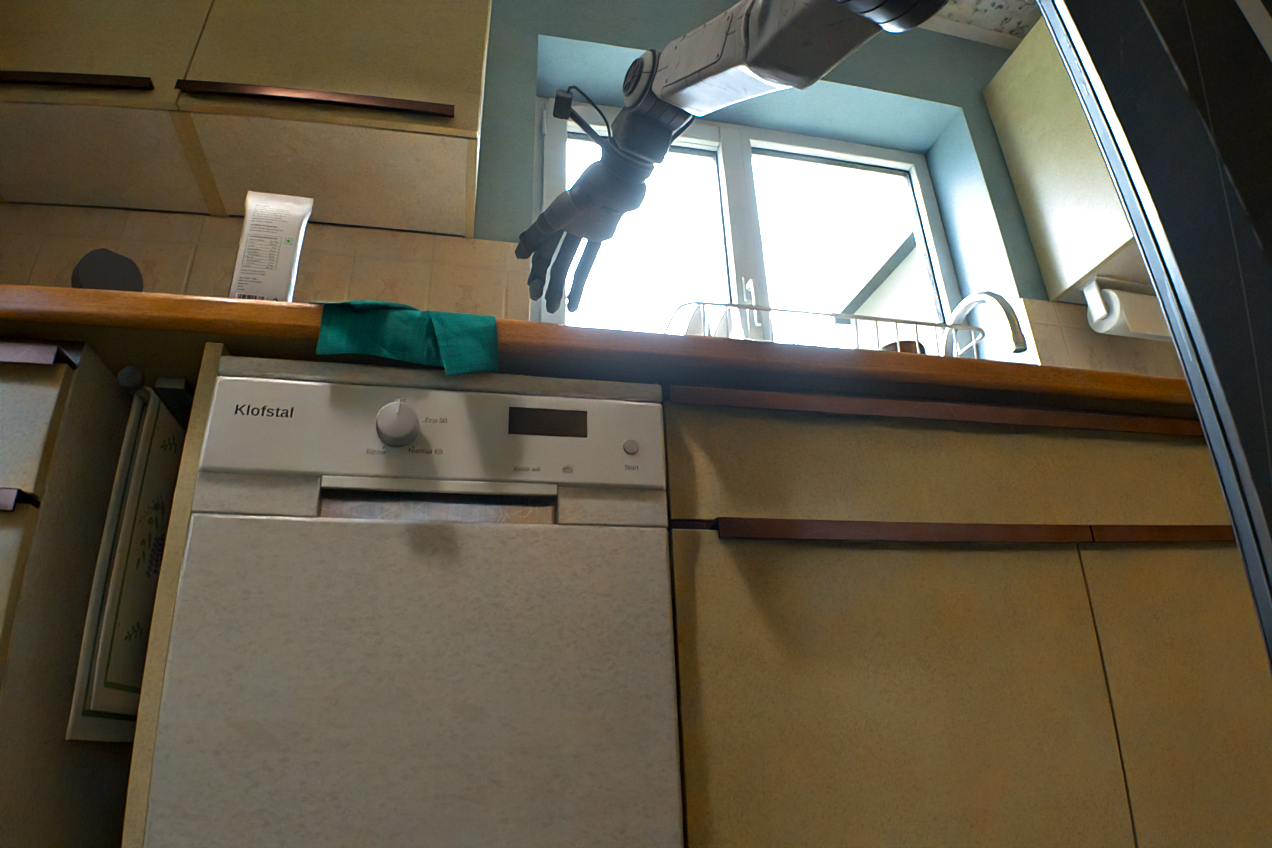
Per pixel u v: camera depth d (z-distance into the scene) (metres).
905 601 0.784
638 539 0.735
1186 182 0.259
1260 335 0.228
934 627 0.779
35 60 1.148
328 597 0.653
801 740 0.704
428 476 0.712
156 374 0.799
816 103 2.067
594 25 1.888
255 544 0.657
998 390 0.908
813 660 0.738
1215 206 0.246
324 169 1.339
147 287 1.349
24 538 0.627
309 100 1.223
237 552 0.651
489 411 0.751
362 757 0.608
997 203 1.949
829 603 0.765
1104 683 0.795
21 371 0.680
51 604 0.674
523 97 1.738
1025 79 1.943
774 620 0.746
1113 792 0.746
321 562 0.664
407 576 0.675
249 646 0.623
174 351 0.754
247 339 0.738
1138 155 0.283
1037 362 1.754
